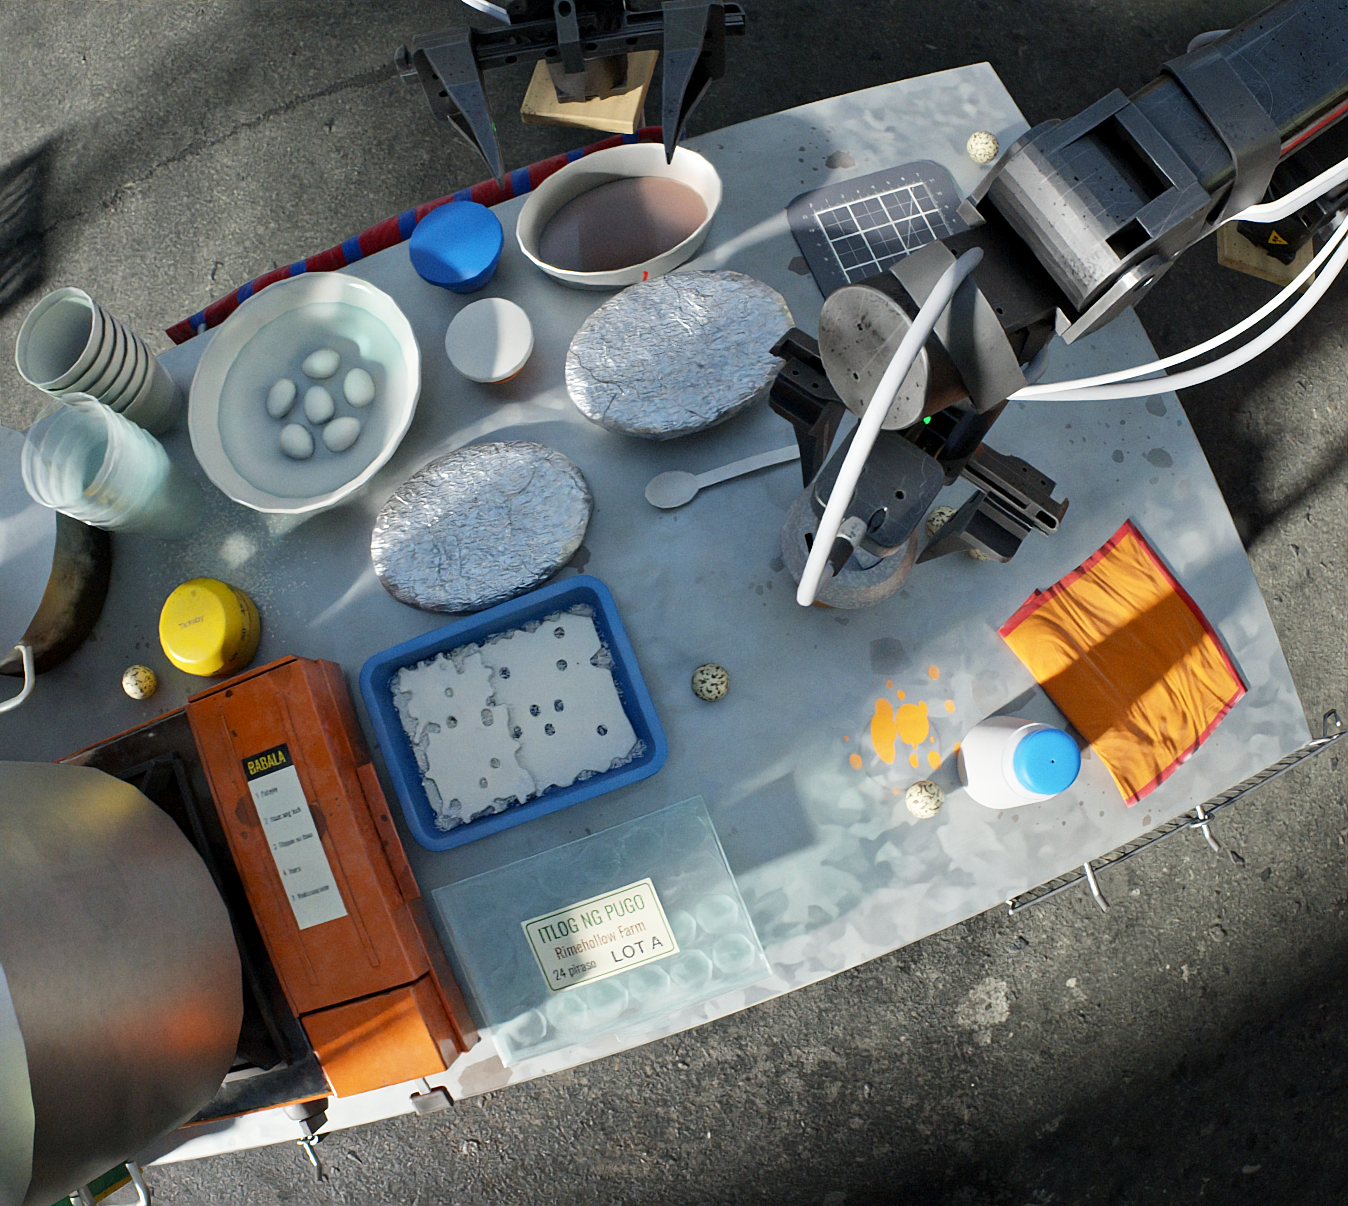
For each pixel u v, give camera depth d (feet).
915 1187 4.477
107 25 5.611
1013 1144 4.502
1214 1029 4.566
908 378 1.298
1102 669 2.234
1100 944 4.656
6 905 1.145
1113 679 2.231
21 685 2.264
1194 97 1.107
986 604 2.272
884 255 2.392
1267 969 4.606
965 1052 4.587
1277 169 2.011
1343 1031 4.530
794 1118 4.550
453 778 2.181
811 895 2.181
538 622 2.258
